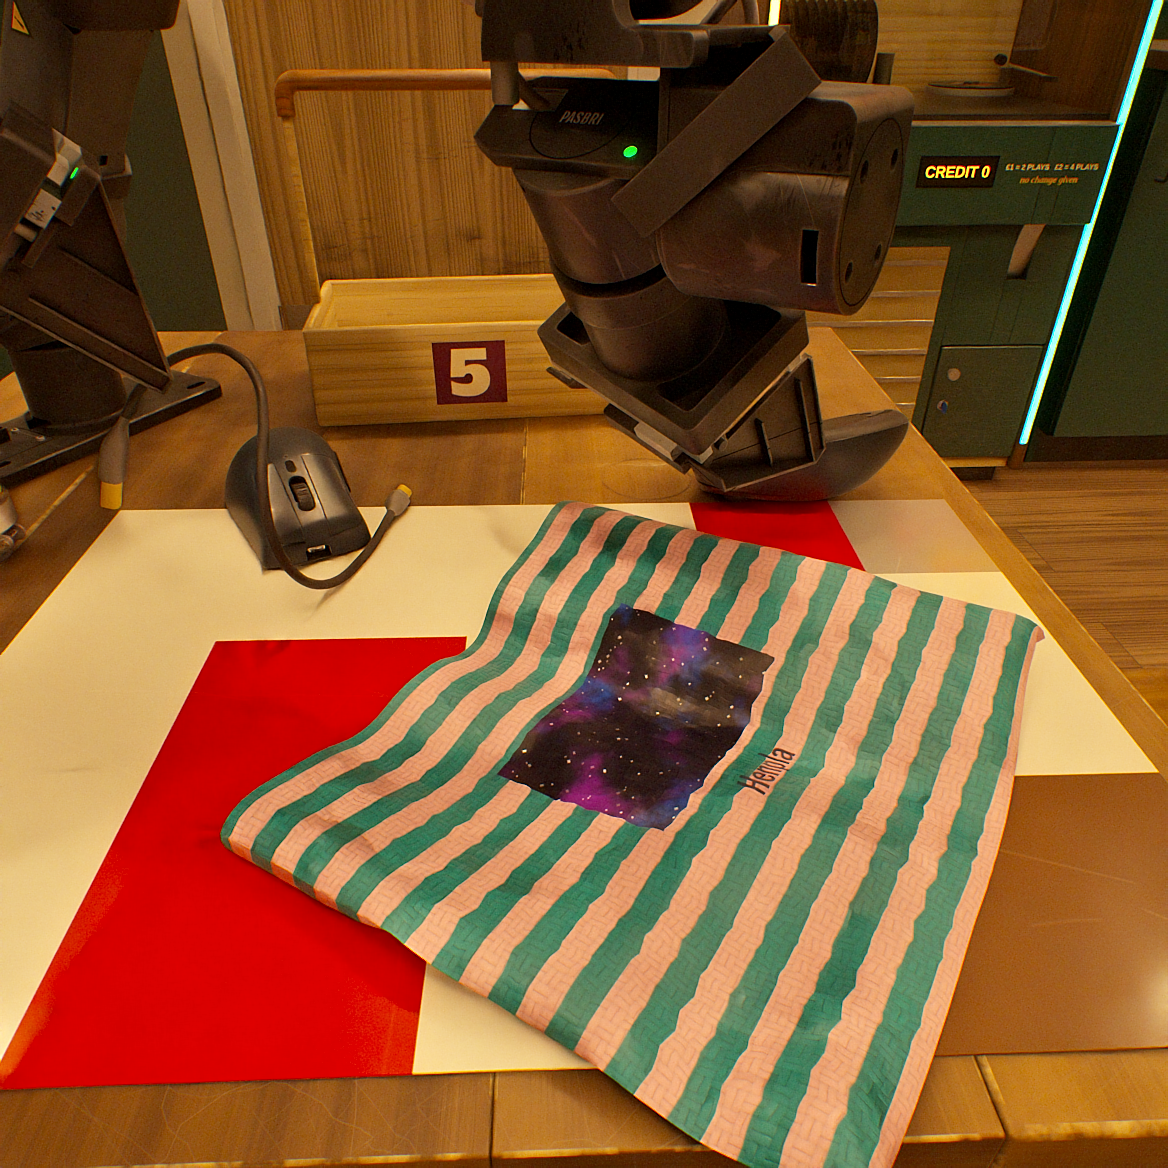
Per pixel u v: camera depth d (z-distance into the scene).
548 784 0.336
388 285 0.692
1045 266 1.880
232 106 2.127
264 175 2.220
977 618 0.375
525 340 0.609
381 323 0.708
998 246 1.851
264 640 0.418
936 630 0.369
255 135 2.169
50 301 0.397
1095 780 0.346
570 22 0.257
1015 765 0.341
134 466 0.573
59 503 0.534
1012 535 1.983
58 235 0.386
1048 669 0.403
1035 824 0.327
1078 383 2.095
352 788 0.322
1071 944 0.286
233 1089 0.248
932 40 2.065
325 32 2.058
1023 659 0.371
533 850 0.304
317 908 0.296
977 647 0.365
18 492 0.543
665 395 0.374
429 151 2.210
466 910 0.274
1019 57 2.051
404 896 0.276
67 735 0.364
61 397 0.578
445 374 0.615
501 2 0.266
